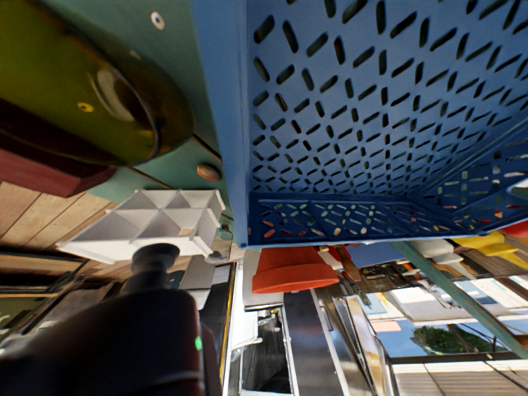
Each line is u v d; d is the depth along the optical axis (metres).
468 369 2.782
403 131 0.152
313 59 0.098
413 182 0.230
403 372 3.036
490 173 0.171
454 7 0.087
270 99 0.115
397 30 0.100
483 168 0.177
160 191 0.182
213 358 0.054
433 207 0.222
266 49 0.092
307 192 0.219
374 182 0.218
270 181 0.190
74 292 2.110
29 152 0.100
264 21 0.087
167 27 0.085
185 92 0.110
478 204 0.180
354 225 0.171
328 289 2.226
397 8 0.085
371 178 0.209
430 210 0.223
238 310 2.052
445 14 0.089
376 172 0.200
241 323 1.975
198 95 0.112
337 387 1.080
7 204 0.906
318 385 1.131
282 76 0.109
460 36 0.097
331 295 2.173
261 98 0.119
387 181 0.220
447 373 2.780
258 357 2.523
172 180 0.178
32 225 1.102
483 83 0.129
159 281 0.063
